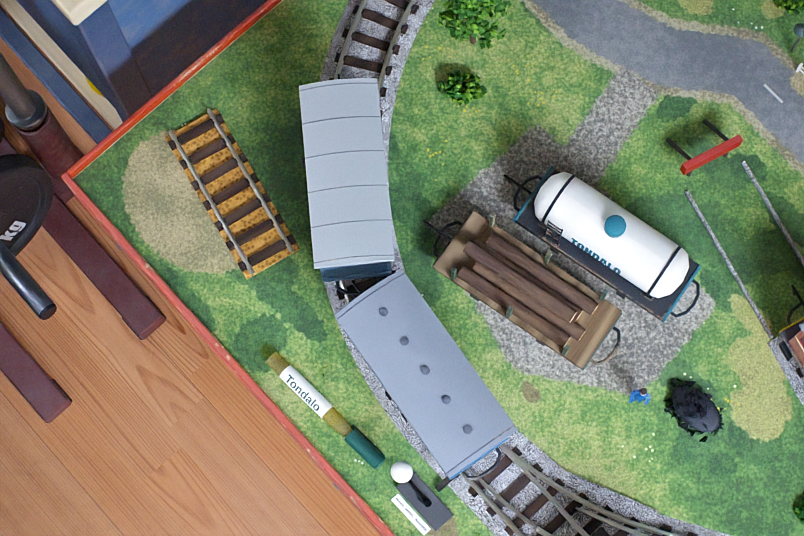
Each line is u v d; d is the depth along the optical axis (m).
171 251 1.186
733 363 1.159
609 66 1.218
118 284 1.939
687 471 1.140
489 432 1.066
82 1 1.108
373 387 1.157
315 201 1.112
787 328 1.128
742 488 1.136
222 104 1.215
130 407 1.943
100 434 1.935
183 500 1.914
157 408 1.943
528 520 1.121
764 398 1.152
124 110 1.333
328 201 1.109
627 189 1.194
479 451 1.062
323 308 1.174
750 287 1.173
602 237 1.116
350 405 1.155
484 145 1.204
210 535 1.903
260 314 1.173
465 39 1.226
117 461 1.927
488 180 1.197
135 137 1.209
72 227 1.958
